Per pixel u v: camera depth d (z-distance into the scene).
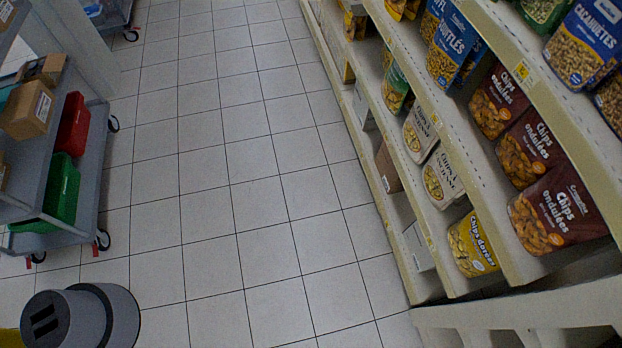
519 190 0.712
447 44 0.767
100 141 1.529
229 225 1.553
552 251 0.570
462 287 0.945
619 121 0.398
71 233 1.306
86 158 1.506
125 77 2.068
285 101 1.959
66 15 1.455
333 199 1.632
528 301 0.576
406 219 1.446
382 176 1.522
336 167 1.728
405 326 1.329
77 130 1.437
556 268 0.623
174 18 2.406
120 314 1.187
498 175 0.740
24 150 1.108
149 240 1.504
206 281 1.415
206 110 1.917
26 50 2.271
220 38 2.268
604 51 0.372
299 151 1.776
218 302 1.370
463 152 0.772
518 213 0.636
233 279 1.423
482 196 0.709
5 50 0.899
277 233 1.538
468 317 0.834
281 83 2.036
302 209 1.602
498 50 0.548
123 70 2.104
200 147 1.781
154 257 1.463
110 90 1.937
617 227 0.370
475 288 0.942
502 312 0.670
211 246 1.498
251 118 1.889
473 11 0.588
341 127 1.864
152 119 1.881
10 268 1.391
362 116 1.627
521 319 0.603
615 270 0.683
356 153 1.775
